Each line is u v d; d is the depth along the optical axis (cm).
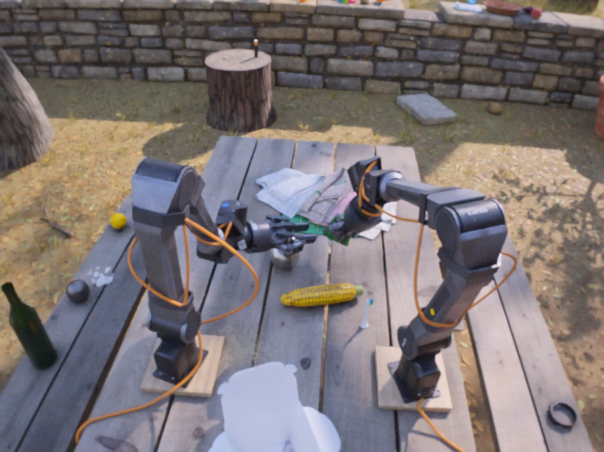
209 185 146.9
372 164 94.0
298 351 97.9
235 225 96.5
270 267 118.8
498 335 140.2
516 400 122.3
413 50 381.9
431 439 82.9
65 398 118.2
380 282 115.0
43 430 110.6
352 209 99.9
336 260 121.0
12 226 242.7
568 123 372.2
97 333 135.8
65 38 395.3
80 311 142.3
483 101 399.5
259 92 328.2
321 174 154.2
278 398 76.5
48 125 318.1
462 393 90.6
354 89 404.4
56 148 311.1
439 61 381.6
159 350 84.8
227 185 147.2
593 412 166.0
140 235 71.4
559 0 735.1
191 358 89.3
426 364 84.3
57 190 271.2
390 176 85.0
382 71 391.8
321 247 124.9
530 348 136.4
